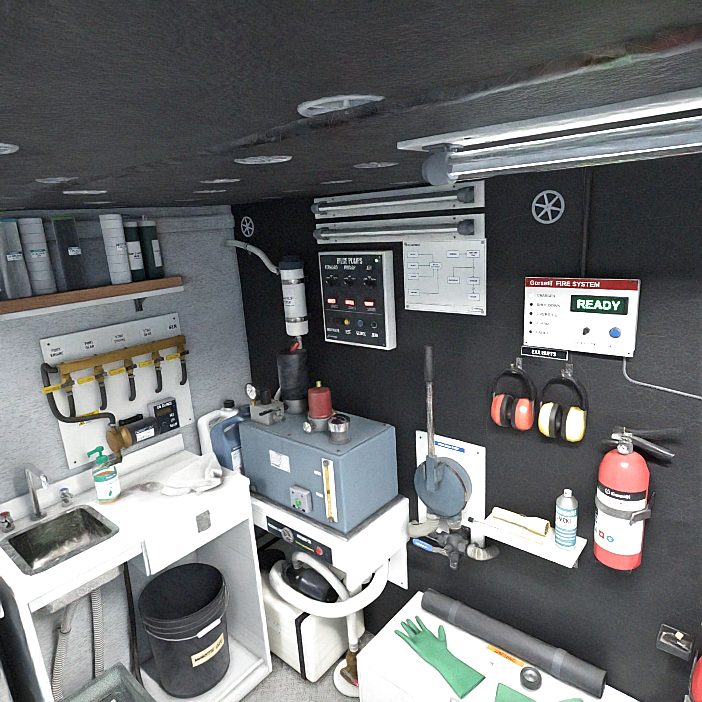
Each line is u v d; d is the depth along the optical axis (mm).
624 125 582
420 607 1804
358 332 1717
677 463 1213
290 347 1998
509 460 1509
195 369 2047
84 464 1757
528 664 1551
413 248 1547
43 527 1573
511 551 1581
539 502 1478
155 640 1791
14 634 1422
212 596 2042
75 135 446
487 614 1704
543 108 460
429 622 1735
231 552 1946
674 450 1210
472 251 1422
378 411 1808
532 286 1289
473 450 1569
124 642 1954
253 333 2184
